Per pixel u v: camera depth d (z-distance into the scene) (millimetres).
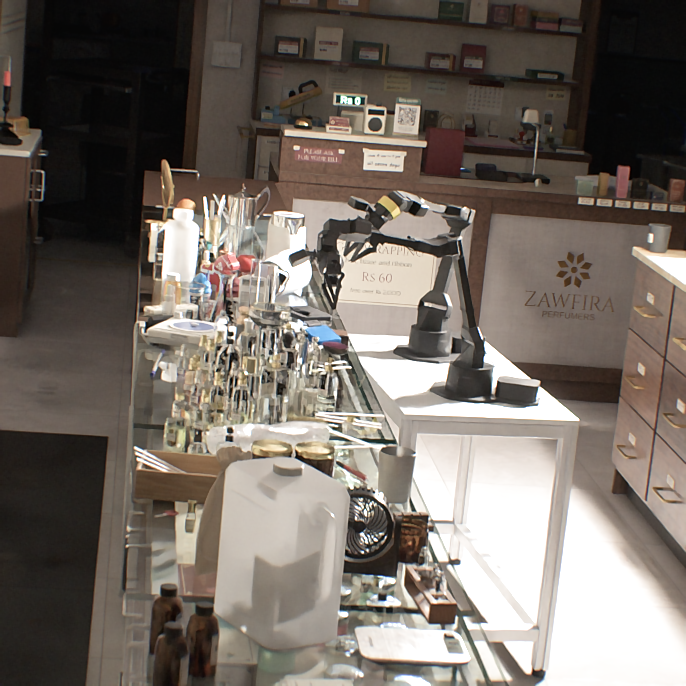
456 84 10130
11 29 9257
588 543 6139
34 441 6673
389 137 7716
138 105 10246
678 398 5947
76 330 8517
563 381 8082
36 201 8601
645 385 6339
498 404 4890
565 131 9958
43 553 5526
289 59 9796
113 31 15475
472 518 6287
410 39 10047
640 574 5877
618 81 14052
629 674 5040
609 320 8032
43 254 10299
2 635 4876
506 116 10200
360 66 9845
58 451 6579
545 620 4922
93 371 7789
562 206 7875
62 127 10636
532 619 4995
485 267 7918
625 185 7900
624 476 6523
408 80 10096
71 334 8427
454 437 7302
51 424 6929
